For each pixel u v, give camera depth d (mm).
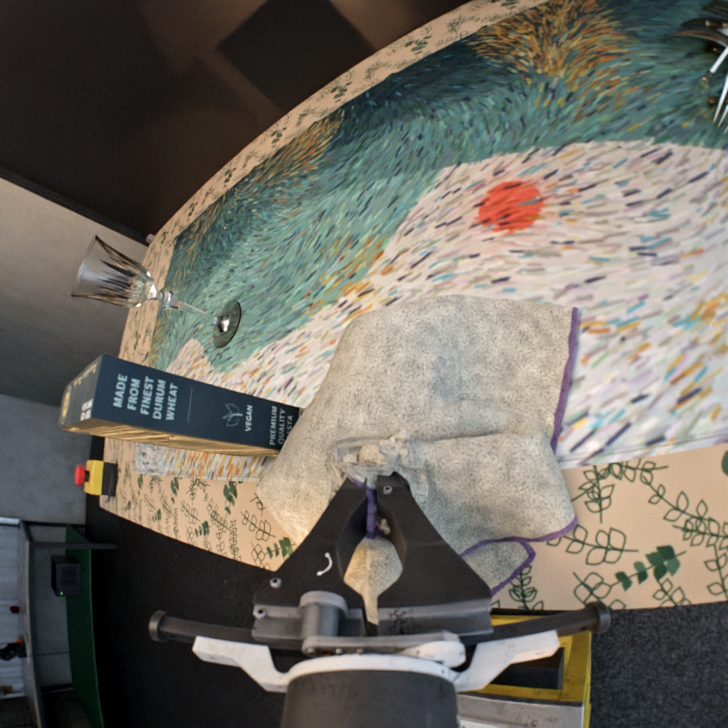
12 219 724
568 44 244
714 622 464
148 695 1669
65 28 312
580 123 225
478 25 329
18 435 2671
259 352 392
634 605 141
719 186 153
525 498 166
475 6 344
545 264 224
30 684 1466
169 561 1759
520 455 168
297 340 357
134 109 496
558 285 216
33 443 2790
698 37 161
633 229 189
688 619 503
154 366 589
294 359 352
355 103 429
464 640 100
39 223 770
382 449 171
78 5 286
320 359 330
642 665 526
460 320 210
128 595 2055
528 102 260
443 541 134
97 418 151
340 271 346
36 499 2680
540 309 208
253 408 239
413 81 368
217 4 347
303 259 388
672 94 177
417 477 176
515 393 211
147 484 507
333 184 397
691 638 482
